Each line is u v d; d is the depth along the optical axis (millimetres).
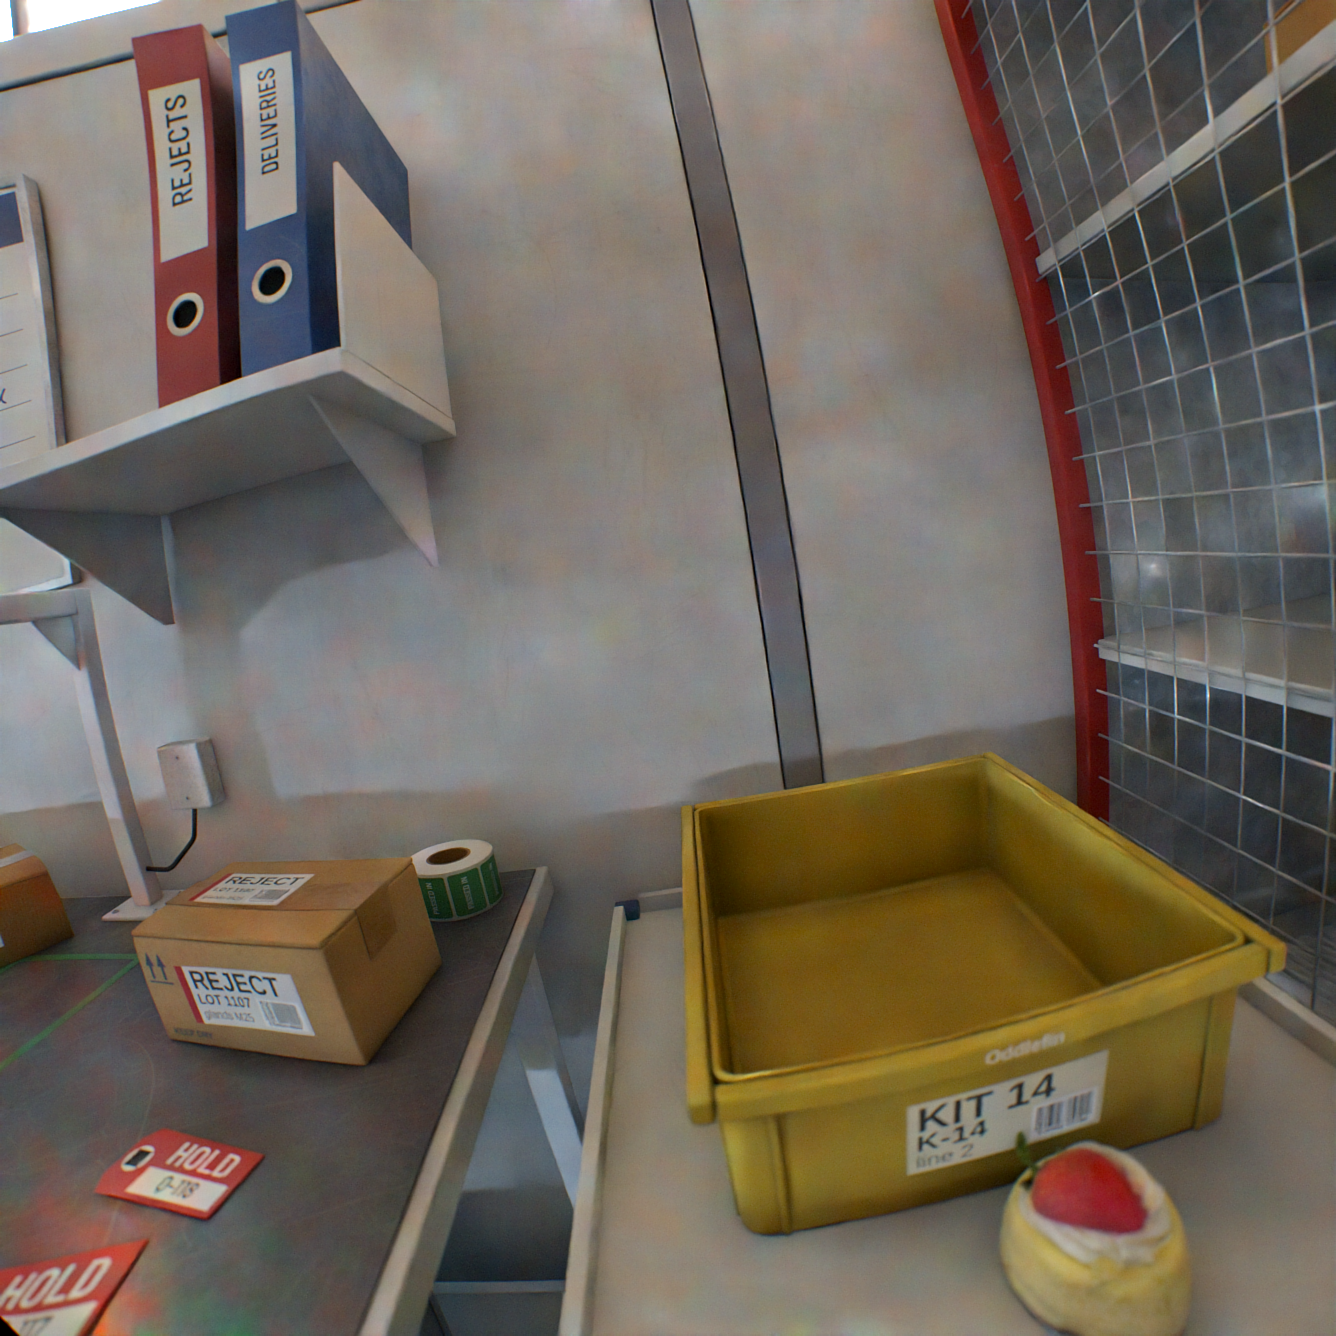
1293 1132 283
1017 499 765
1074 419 692
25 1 687
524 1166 862
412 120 697
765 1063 451
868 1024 473
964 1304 245
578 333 737
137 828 724
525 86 696
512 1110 848
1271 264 620
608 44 690
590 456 753
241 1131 352
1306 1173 263
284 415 511
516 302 731
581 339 738
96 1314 241
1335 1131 279
